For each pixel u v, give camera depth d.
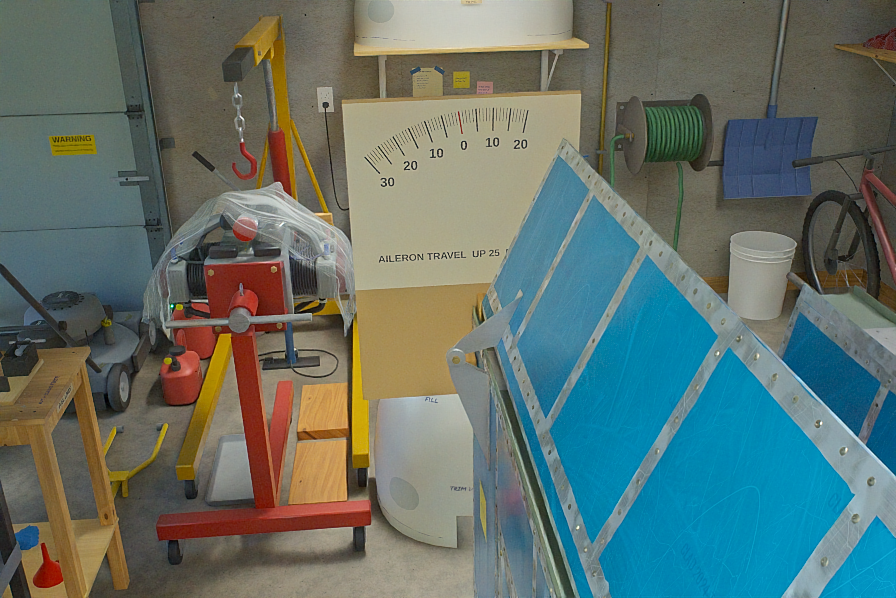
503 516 1.181
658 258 0.869
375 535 2.859
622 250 0.956
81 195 4.080
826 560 0.523
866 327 1.366
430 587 2.630
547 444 0.962
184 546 2.774
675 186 4.381
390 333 1.443
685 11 4.047
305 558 2.761
